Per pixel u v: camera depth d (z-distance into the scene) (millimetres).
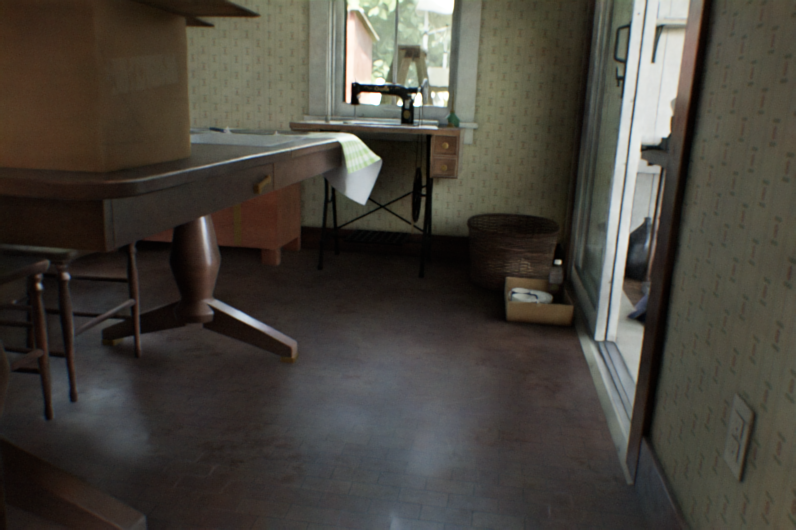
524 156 3623
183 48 1177
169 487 1497
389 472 1594
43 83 933
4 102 945
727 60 1186
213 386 2026
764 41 1022
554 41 3458
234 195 1357
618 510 1479
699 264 1258
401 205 3793
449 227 3781
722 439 1072
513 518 1435
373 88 3366
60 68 925
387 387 2069
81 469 1554
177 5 1039
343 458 1648
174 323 2251
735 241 1081
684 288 1343
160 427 1764
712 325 1160
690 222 1336
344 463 1626
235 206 3457
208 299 2226
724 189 1151
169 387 2007
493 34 3496
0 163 970
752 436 956
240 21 3681
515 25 3469
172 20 1129
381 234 3656
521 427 1845
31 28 915
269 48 3693
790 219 886
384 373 2174
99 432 1726
